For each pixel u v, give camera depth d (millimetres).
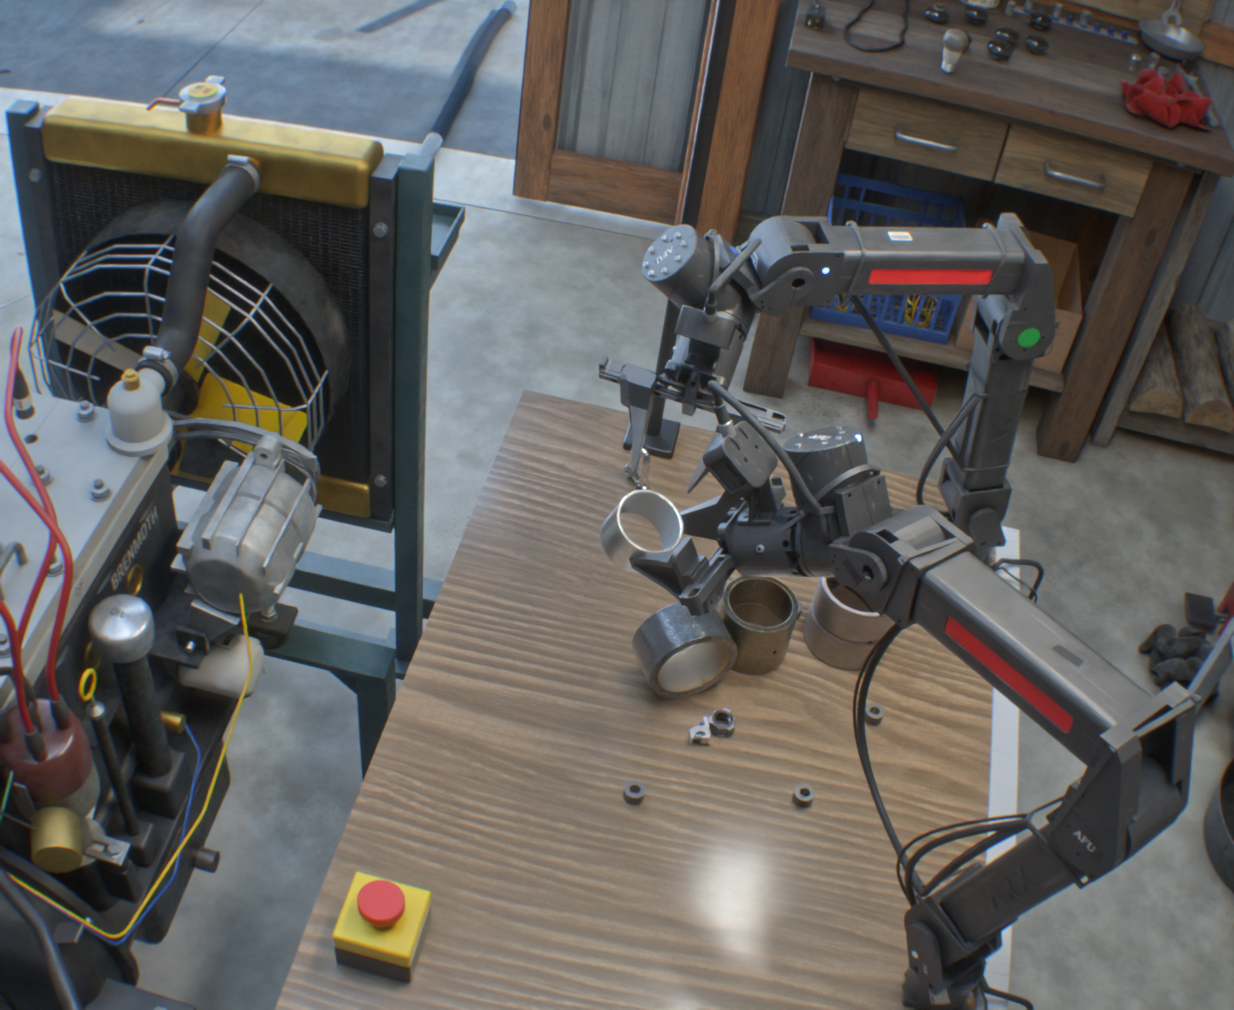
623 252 3314
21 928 1146
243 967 1877
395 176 1483
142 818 1449
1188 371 2941
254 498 1385
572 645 1409
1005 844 1289
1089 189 2459
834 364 2981
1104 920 2099
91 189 1554
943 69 2343
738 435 1064
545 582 1468
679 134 3239
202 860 1553
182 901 1939
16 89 3655
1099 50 2563
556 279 3199
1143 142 2308
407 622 2012
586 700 1360
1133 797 840
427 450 2723
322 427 1616
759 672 1406
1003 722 1402
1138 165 2401
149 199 1550
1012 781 1347
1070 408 2840
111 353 1574
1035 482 2878
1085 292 3027
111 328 1706
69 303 1481
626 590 1473
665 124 3228
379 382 1680
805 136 2528
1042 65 2450
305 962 1112
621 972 1146
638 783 1280
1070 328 2752
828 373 2985
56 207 1593
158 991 1824
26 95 3631
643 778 1299
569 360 2983
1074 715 866
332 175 1471
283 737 2186
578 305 3133
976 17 2519
